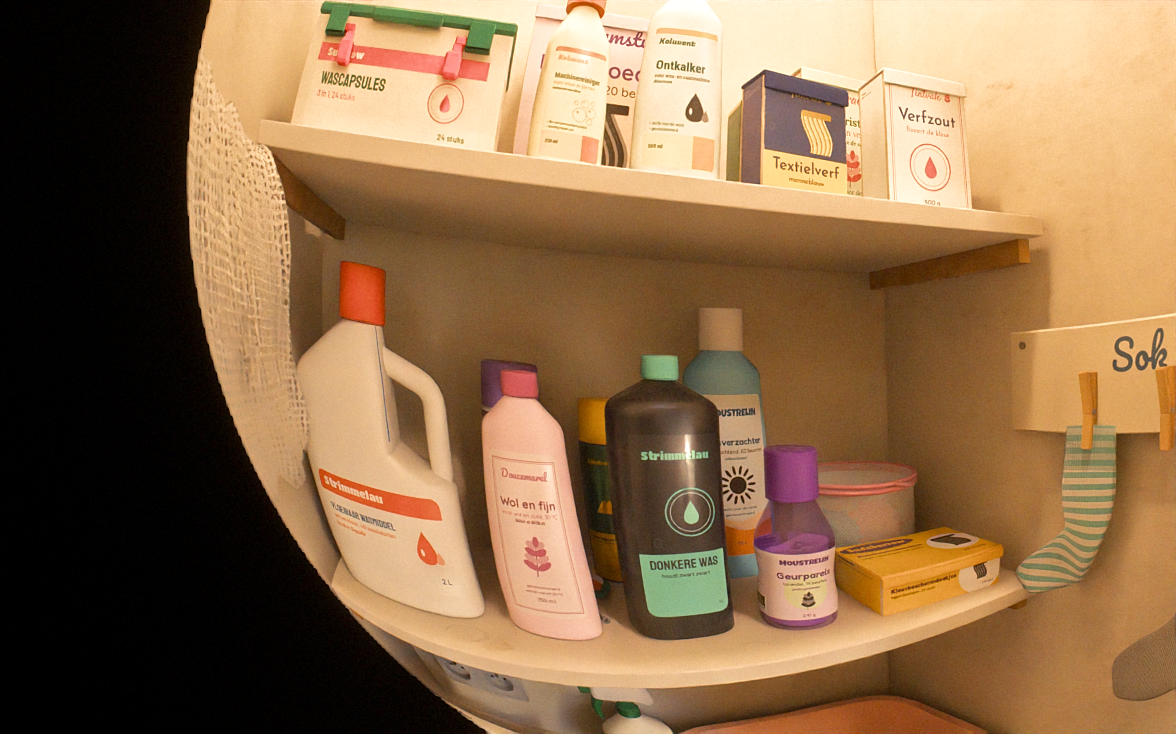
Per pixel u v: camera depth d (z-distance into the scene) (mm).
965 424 656
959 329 691
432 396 363
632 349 645
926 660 613
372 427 293
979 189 692
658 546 387
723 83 783
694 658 335
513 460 354
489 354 556
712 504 425
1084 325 509
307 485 256
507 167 352
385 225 506
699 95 501
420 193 375
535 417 377
